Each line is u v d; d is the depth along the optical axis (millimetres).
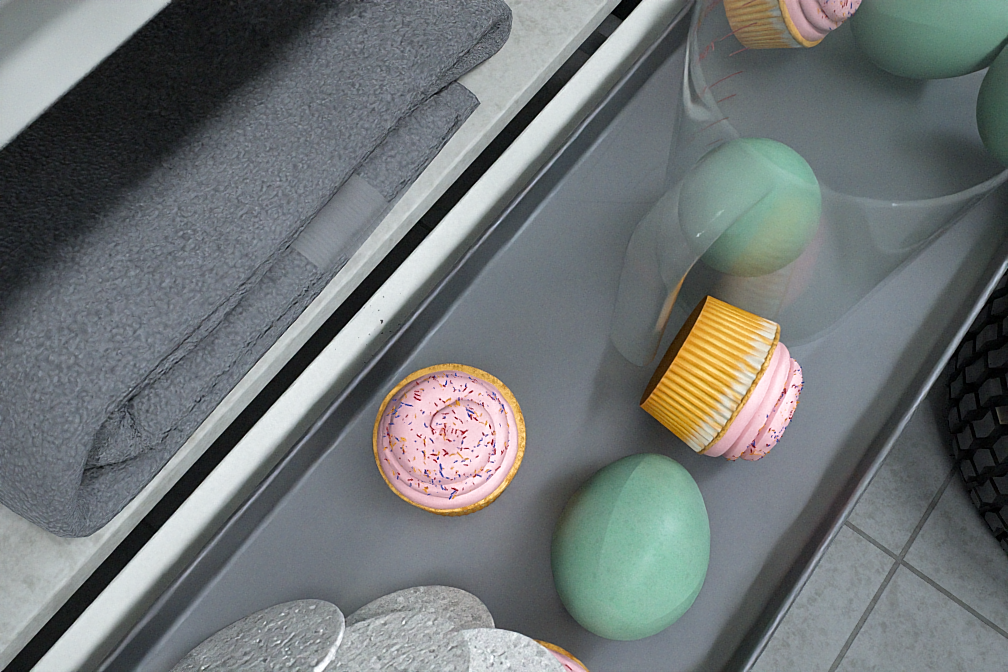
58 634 609
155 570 400
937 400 668
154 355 352
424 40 416
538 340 416
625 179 448
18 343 348
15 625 375
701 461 395
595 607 323
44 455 343
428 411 350
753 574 377
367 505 388
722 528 384
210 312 365
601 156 453
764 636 345
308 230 415
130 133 398
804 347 415
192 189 386
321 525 385
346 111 400
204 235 374
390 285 451
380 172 428
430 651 321
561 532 340
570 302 423
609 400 406
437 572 378
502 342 416
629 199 444
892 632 608
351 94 403
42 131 392
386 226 444
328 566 379
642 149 454
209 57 415
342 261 431
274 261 397
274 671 322
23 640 382
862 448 397
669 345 415
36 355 346
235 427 662
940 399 668
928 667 600
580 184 447
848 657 602
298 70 410
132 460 388
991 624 610
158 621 357
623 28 510
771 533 384
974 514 637
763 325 360
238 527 368
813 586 619
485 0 441
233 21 421
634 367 411
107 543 392
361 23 417
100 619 393
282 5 422
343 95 403
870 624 610
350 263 437
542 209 442
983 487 593
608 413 403
